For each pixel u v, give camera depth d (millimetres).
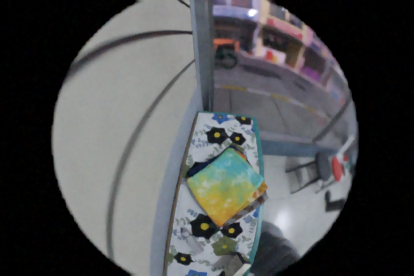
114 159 68
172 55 136
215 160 309
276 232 460
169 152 197
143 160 116
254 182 259
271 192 833
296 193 756
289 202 722
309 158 966
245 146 359
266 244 329
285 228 552
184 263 136
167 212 224
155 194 143
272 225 527
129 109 83
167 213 223
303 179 827
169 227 226
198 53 347
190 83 271
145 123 118
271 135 798
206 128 412
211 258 151
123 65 56
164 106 156
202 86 507
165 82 142
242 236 190
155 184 145
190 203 262
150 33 73
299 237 394
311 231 354
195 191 248
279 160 1021
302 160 971
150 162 132
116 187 71
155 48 88
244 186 250
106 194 52
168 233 213
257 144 362
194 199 268
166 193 225
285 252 163
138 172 105
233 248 168
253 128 404
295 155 984
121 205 67
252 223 211
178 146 296
